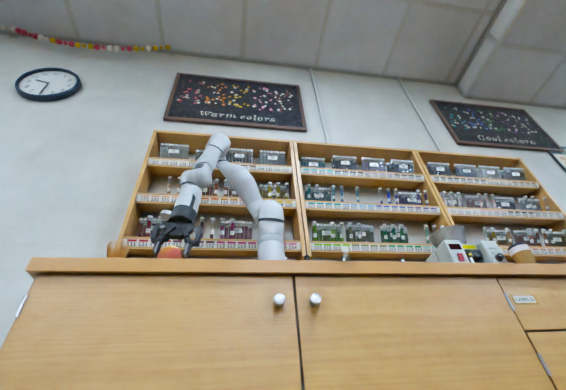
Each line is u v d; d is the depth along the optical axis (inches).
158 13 93.05
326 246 54.81
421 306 34.98
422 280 37.21
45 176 62.31
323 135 85.20
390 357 30.87
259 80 98.78
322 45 103.65
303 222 57.20
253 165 64.98
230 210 59.72
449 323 34.17
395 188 73.74
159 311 30.36
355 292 34.86
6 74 81.34
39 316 28.48
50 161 64.96
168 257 34.77
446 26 102.29
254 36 99.95
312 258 58.72
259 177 66.90
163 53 100.54
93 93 81.75
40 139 68.50
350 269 35.94
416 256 59.36
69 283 30.77
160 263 32.89
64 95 78.23
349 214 63.25
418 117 98.98
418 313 34.38
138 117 78.28
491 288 37.98
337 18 97.97
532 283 39.51
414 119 97.82
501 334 34.27
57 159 65.59
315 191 70.14
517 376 31.57
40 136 69.07
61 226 55.81
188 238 37.09
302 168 66.67
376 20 99.28
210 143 52.34
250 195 50.46
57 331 27.92
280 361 29.12
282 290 33.69
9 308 46.02
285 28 98.90
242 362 28.58
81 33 95.47
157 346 28.36
